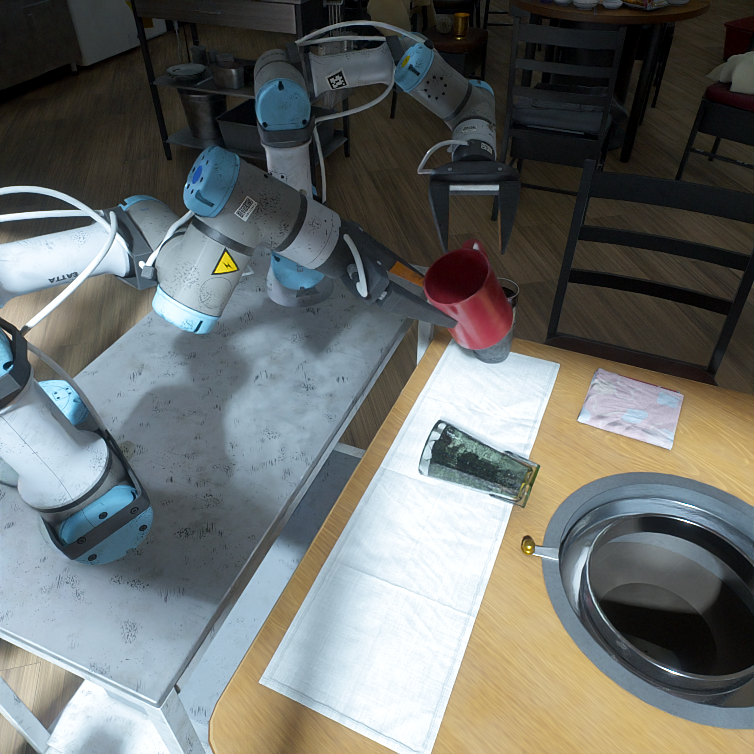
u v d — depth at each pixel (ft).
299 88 2.891
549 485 3.015
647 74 10.550
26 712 3.729
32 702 4.619
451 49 11.929
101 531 2.138
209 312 2.007
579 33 7.912
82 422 2.414
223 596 2.550
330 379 3.515
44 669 4.796
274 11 9.269
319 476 5.100
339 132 11.588
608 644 2.619
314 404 3.368
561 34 7.991
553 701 2.288
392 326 3.870
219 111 11.289
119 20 16.191
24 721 3.732
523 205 10.317
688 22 18.917
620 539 3.297
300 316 3.952
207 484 2.974
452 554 2.736
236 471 3.031
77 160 11.766
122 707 4.116
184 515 2.844
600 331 7.831
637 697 2.294
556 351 3.756
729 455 3.146
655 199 4.815
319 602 2.575
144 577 2.616
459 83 3.012
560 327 7.897
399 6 11.722
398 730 2.216
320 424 3.258
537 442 3.220
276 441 3.173
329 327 3.867
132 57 16.639
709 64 15.846
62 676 4.756
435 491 2.983
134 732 4.004
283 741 2.196
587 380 3.564
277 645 2.448
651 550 3.268
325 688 2.323
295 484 2.970
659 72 14.416
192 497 2.918
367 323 3.894
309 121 3.053
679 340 7.688
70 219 10.070
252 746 2.185
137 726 4.031
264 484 2.972
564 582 2.845
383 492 2.986
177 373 3.561
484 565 2.695
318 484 5.039
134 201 2.225
